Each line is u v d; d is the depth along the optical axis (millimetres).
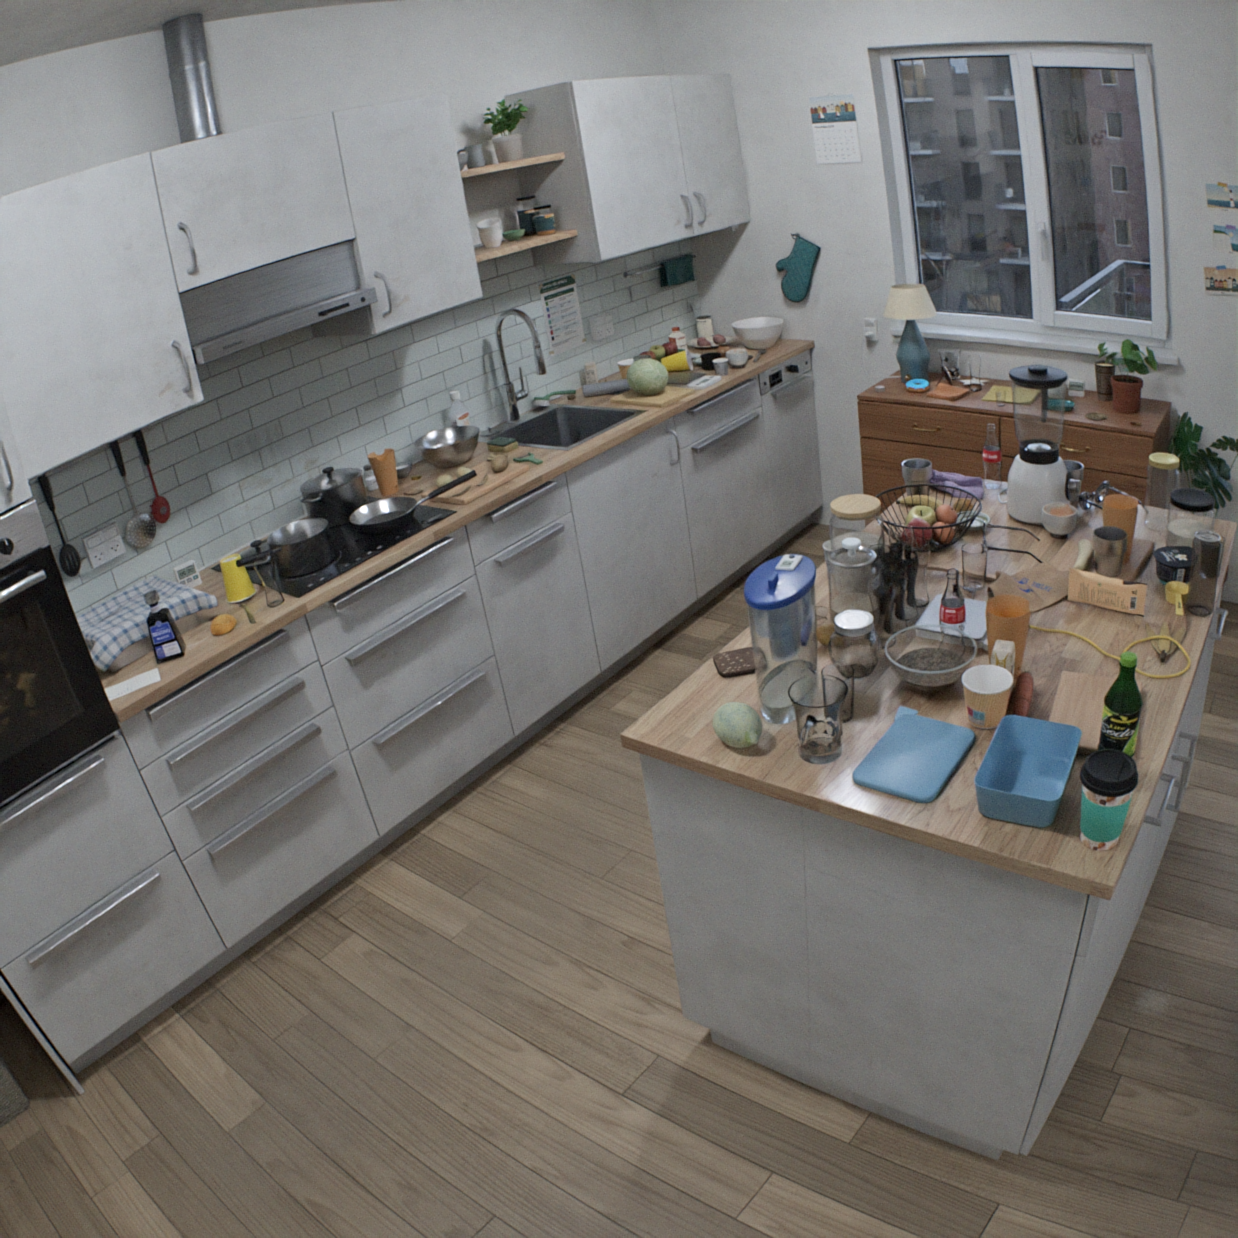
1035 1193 1624
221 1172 1937
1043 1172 1664
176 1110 2112
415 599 2844
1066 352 3524
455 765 3094
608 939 2541
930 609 1946
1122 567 1987
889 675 1806
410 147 2732
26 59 2000
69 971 2118
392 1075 2198
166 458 2704
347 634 2675
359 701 2750
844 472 4484
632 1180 1861
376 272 2752
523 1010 2353
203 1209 1835
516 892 2757
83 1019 2158
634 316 4214
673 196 3723
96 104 2224
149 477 2672
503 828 3028
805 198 3942
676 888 1922
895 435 3717
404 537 2800
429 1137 2020
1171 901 2239
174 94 2335
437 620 2925
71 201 1976
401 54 2986
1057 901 1329
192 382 2381
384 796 2885
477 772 3281
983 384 3664
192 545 2834
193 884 2404
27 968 2018
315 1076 2209
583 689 3630
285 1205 1853
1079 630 1828
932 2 3129
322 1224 1807
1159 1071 1797
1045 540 2197
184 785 2340
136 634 2340
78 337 2094
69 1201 1824
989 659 1737
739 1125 1952
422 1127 2047
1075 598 1917
